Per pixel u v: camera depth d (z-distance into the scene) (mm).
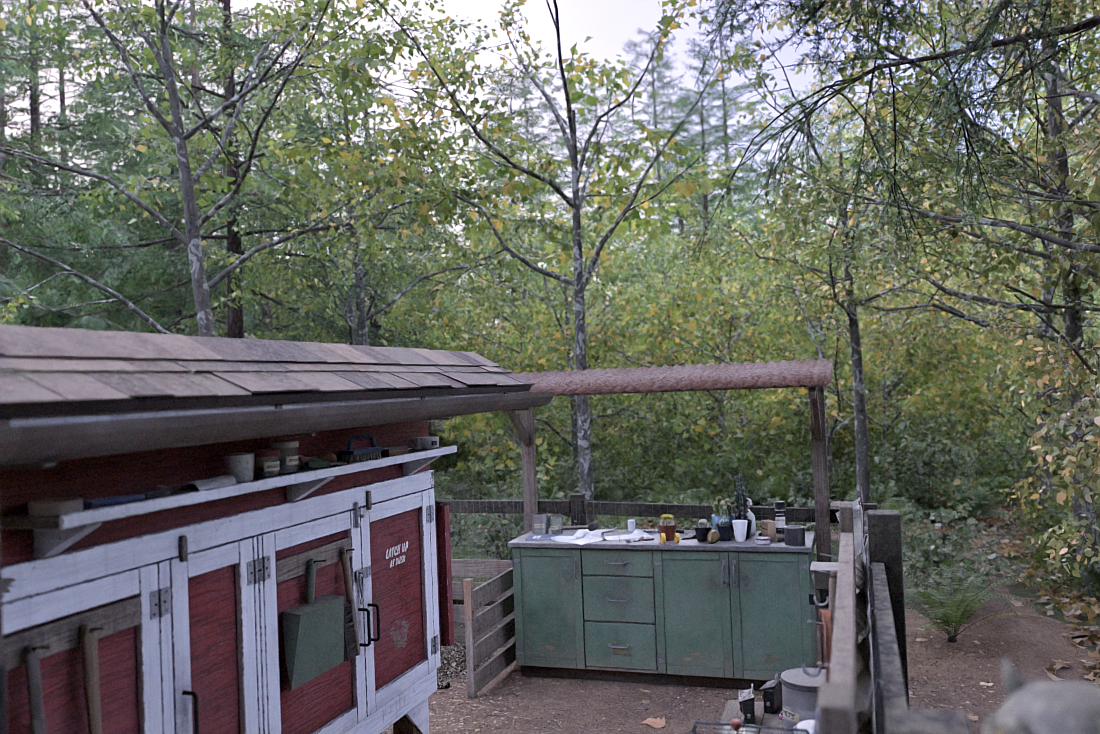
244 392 1880
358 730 2891
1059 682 876
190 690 2157
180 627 2135
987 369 11602
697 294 12329
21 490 1765
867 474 8704
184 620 2148
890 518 2550
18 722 1737
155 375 1759
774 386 5166
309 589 2619
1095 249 5303
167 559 2120
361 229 7115
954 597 6708
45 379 1499
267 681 2436
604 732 4852
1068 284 7573
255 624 2401
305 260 8435
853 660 1430
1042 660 5754
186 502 1968
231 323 11455
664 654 5509
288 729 2543
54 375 1535
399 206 8334
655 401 13997
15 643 1719
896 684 1548
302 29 7344
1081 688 850
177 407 1722
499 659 5806
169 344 1973
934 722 1024
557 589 5728
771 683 2725
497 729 4959
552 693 5504
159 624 2076
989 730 862
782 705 2492
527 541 5805
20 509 1761
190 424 1610
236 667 2344
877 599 2134
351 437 2773
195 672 2200
